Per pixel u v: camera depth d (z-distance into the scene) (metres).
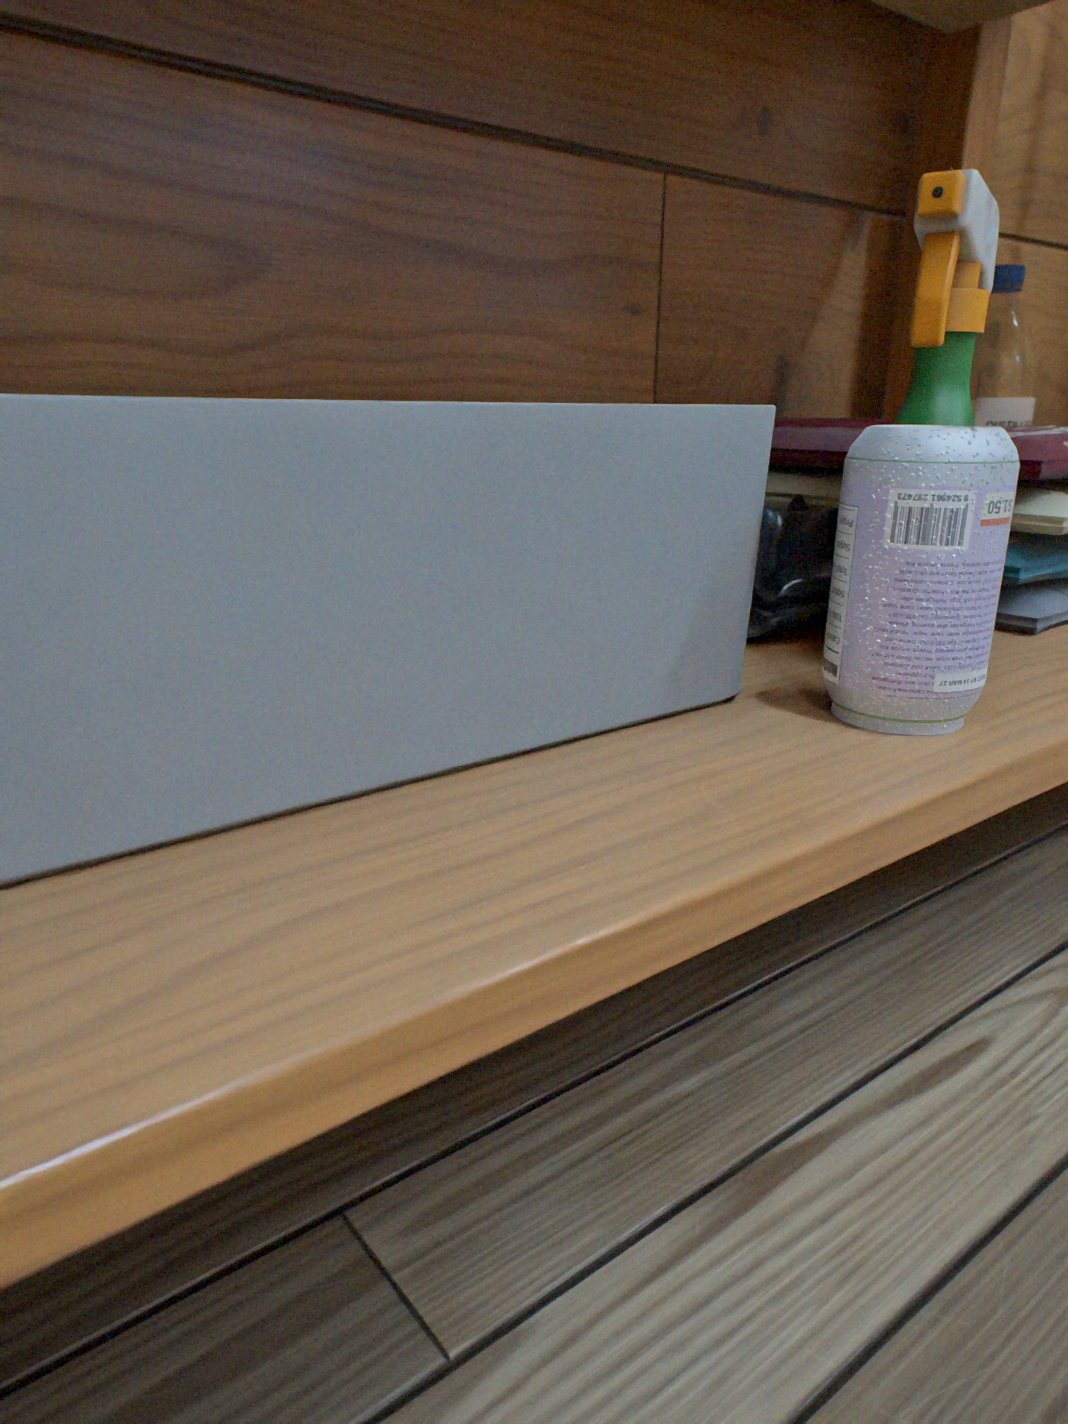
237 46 0.649
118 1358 0.336
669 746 0.389
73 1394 0.324
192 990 0.226
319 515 0.294
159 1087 0.194
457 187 0.769
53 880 0.276
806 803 0.335
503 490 0.333
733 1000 0.537
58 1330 0.346
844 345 1.107
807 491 0.678
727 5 0.888
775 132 0.962
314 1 0.672
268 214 0.686
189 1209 0.396
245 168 0.670
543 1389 0.326
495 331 0.822
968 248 0.439
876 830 0.326
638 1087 0.468
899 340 1.114
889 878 0.678
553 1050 0.494
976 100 1.015
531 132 0.797
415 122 0.735
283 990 0.226
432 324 0.784
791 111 0.968
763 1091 0.467
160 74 0.626
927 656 0.390
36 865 0.271
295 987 0.227
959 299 0.453
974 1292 0.364
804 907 0.638
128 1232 0.386
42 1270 0.369
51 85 0.592
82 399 0.246
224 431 0.270
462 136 0.761
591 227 0.856
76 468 0.250
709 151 0.917
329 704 0.314
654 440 0.370
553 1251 0.378
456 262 0.784
